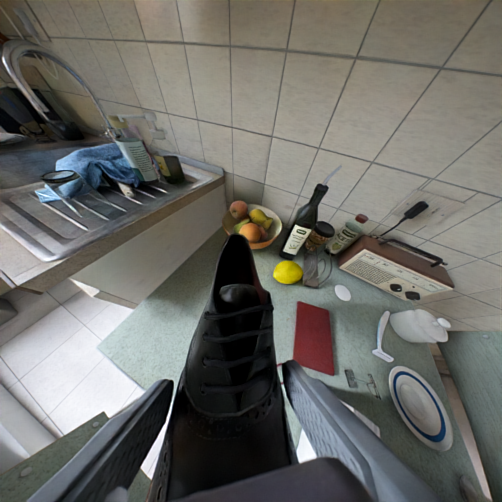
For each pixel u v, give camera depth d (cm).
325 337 31.3
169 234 41.0
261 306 7.5
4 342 71.5
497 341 32.5
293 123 33.7
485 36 17.5
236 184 55.3
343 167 35.6
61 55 47.5
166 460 5.9
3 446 45.3
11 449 45.1
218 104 37.8
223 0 24.8
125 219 30.1
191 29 29.3
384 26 20.2
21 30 47.2
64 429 56.3
